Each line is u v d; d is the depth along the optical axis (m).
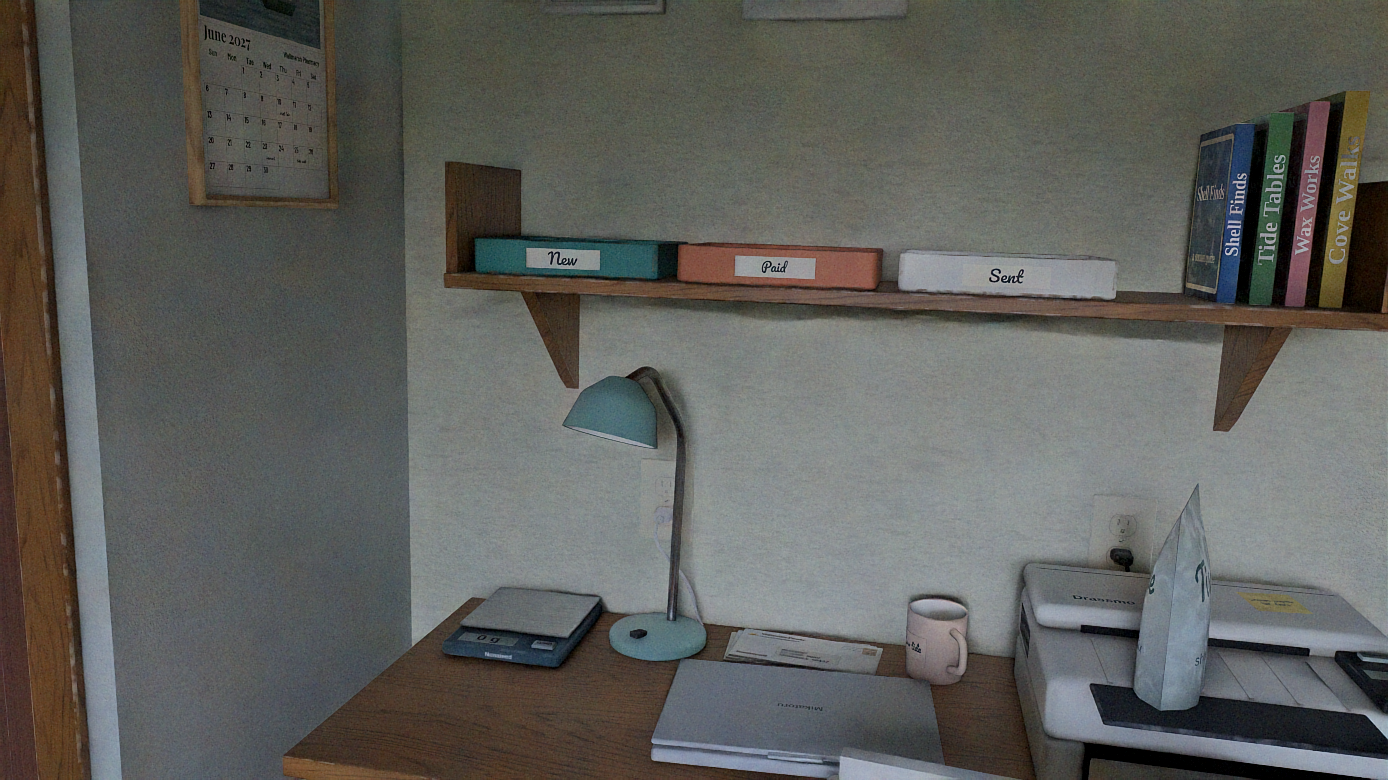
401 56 1.515
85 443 0.995
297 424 1.314
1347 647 1.130
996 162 1.363
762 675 1.299
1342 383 1.316
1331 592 1.266
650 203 1.471
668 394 1.405
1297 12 1.262
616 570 1.571
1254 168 1.174
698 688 1.258
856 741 1.142
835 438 1.467
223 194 1.136
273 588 1.286
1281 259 1.178
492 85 1.493
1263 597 1.241
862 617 1.500
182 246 1.088
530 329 1.539
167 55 1.049
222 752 1.207
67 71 0.936
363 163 1.430
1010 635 1.458
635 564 1.562
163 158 1.052
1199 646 1.005
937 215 1.390
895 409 1.442
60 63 0.936
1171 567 0.985
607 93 1.459
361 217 1.434
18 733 1.090
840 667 1.379
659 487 1.529
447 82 1.507
